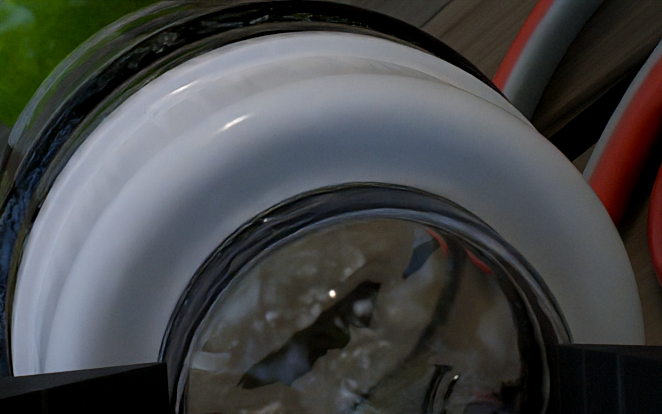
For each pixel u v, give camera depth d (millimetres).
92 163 178
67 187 177
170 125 169
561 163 169
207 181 161
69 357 161
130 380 143
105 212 162
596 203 171
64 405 123
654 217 268
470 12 313
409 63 183
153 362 156
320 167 165
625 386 128
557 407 153
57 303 163
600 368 135
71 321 161
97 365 161
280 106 162
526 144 168
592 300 171
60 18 308
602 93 292
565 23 291
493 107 168
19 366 179
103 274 160
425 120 165
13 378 134
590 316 172
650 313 276
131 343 163
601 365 135
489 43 309
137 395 145
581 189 170
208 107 167
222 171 161
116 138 178
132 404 143
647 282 278
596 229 170
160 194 160
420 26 320
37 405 117
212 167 161
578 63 297
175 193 161
